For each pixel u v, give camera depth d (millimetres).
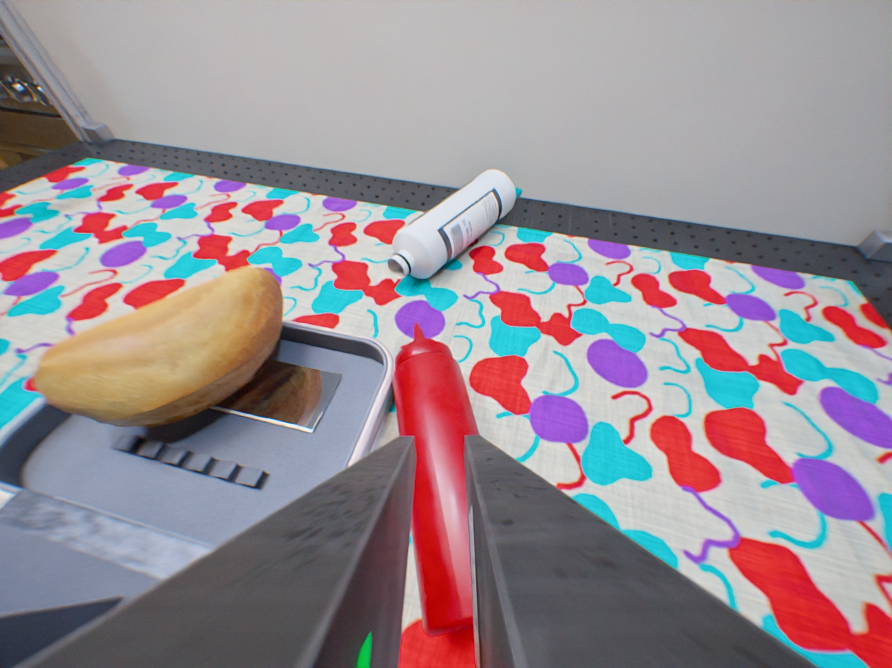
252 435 256
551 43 382
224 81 518
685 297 372
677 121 401
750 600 198
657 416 276
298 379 287
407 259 346
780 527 224
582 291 377
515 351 319
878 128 358
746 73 356
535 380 298
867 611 195
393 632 63
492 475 68
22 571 179
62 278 382
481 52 405
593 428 269
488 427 268
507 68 409
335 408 272
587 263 411
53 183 532
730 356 318
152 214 474
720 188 438
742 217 455
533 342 327
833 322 349
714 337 334
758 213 446
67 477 235
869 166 382
